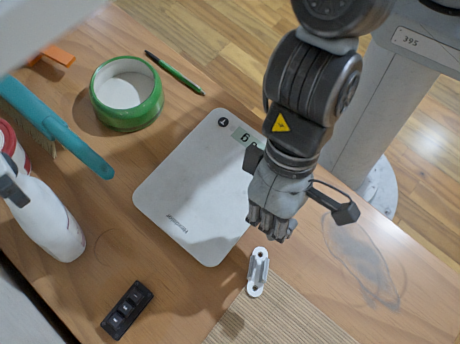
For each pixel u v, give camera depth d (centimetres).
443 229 152.1
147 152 69.0
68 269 60.2
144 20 192.2
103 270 60.3
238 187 64.7
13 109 68.4
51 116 63.7
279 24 193.7
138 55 77.9
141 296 56.4
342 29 34.0
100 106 66.7
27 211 48.9
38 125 63.6
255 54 185.4
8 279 59.5
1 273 58.7
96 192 65.6
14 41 14.0
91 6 15.7
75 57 77.2
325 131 41.0
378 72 93.7
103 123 70.0
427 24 71.9
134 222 63.6
